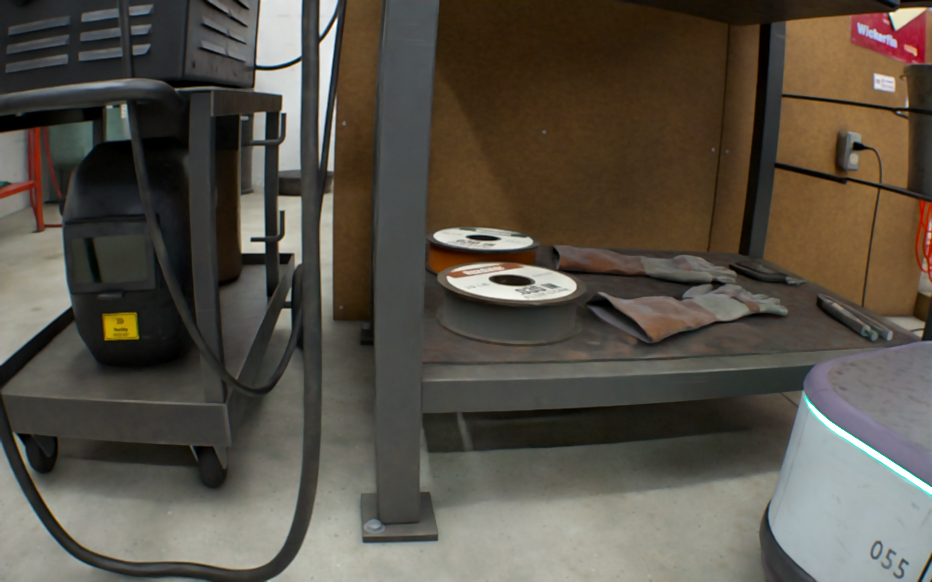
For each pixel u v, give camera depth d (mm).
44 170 2945
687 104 1390
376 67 1237
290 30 3287
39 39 507
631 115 1373
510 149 1347
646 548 696
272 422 928
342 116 1255
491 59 1277
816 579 497
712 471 869
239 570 567
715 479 847
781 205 1522
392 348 633
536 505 779
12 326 1167
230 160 1093
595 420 1017
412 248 606
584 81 1329
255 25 927
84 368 733
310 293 516
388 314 621
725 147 1441
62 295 1411
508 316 754
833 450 492
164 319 738
